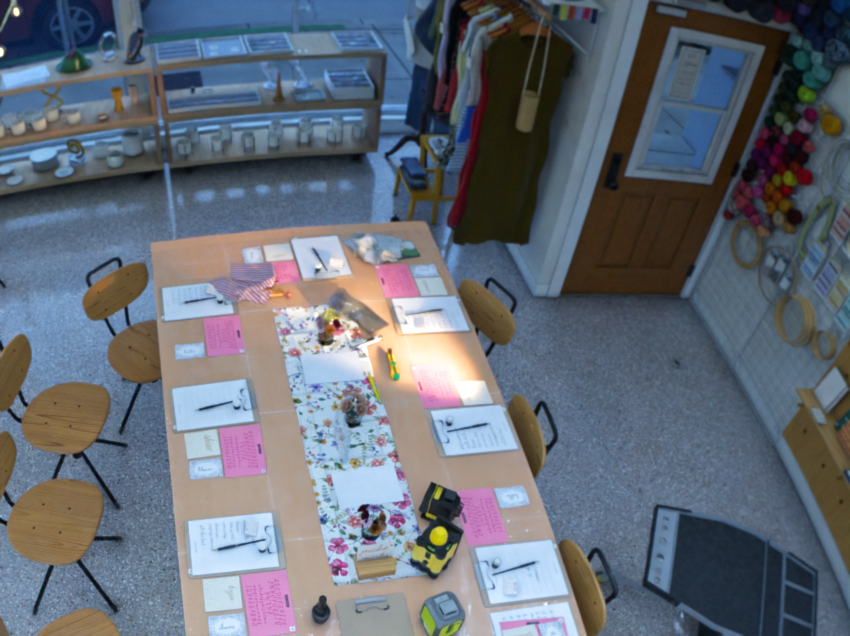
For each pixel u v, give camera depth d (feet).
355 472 9.706
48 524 10.597
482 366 10.459
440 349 10.620
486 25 10.086
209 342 10.817
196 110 15.104
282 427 10.088
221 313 11.062
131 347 12.330
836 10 7.277
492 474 9.644
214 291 11.265
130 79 15.519
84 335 14.449
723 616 8.755
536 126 11.445
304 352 10.662
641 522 12.122
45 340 14.457
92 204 16.420
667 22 8.851
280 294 11.175
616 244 13.304
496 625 8.729
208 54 14.094
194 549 9.322
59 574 12.159
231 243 11.824
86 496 10.763
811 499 11.922
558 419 13.108
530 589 8.895
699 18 8.686
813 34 8.002
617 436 12.916
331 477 9.705
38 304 14.945
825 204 9.563
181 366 10.647
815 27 7.906
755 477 12.460
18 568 12.244
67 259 15.543
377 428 10.017
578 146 11.233
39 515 10.670
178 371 10.607
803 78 8.719
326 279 11.328
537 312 14.324
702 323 14.213
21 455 13.232
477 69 10.857
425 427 10.005
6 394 10.806
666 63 9.527
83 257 15.537
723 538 9.238
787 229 10.577
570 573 9.319
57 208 16.444
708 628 10.842
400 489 9.567
